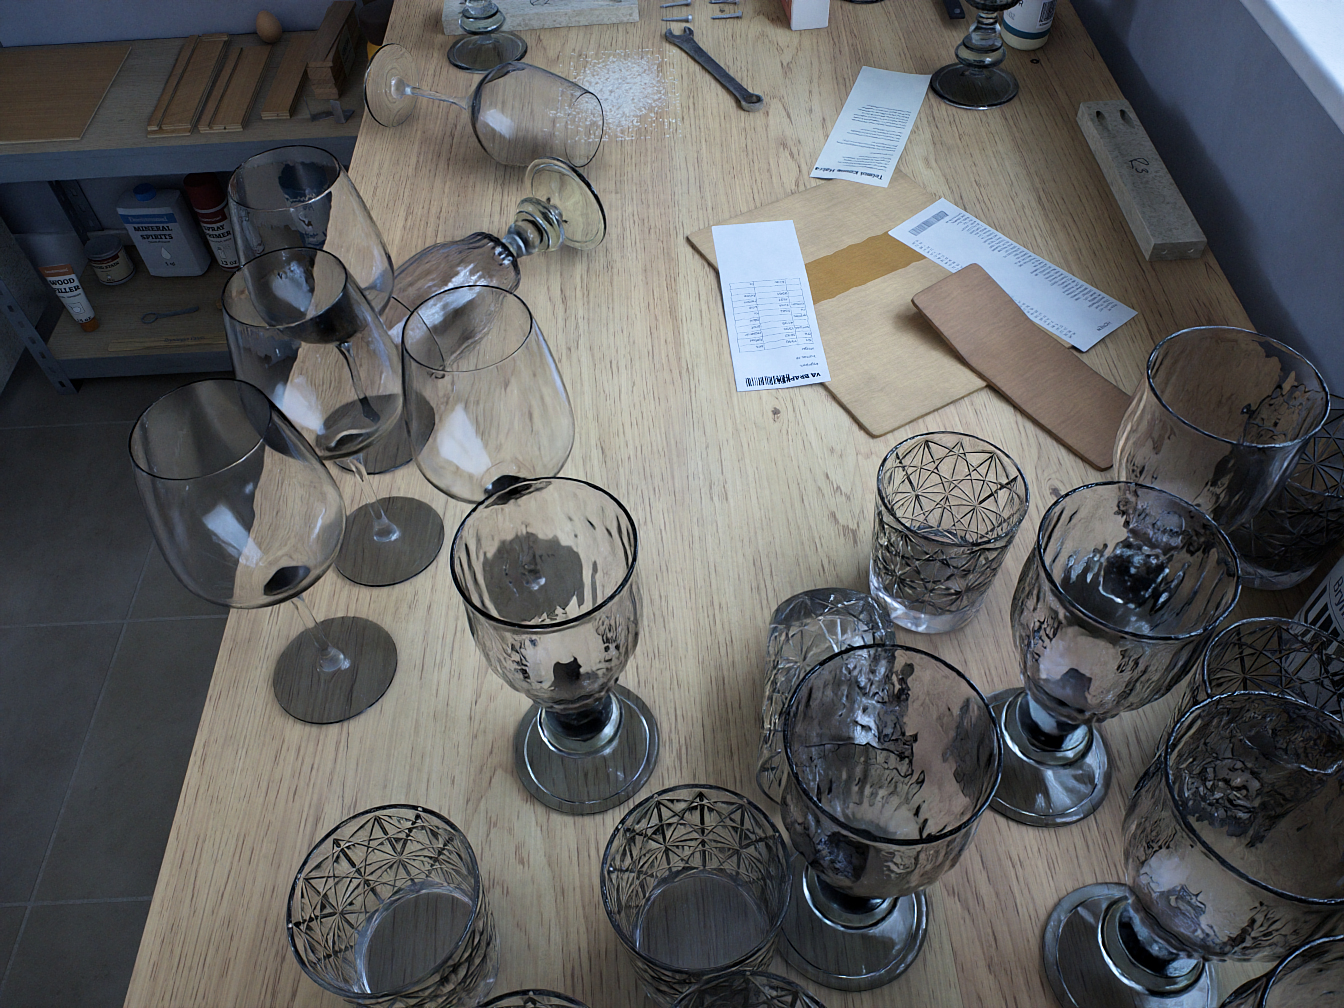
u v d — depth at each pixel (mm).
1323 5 729
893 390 799
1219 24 931
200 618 1736
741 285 882
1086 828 587
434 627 687
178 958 563
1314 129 803
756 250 911
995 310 833
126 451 1978
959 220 925
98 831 1512
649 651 670
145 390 2079
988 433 773
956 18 1132
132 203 2032
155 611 1747
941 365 814
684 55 1128
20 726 1623
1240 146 907
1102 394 787
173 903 581
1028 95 1052
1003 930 555
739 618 682
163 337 2035
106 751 1591
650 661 665
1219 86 936
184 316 2077
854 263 895
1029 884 569
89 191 2141
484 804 610
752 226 932
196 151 1678
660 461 769
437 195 986
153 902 582
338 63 1740
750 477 756
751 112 1053
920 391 798
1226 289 861
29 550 1839
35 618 1748
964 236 911
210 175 2027
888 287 874
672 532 728
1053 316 843
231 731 646
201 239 2136
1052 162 980
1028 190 955
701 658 665
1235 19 905
